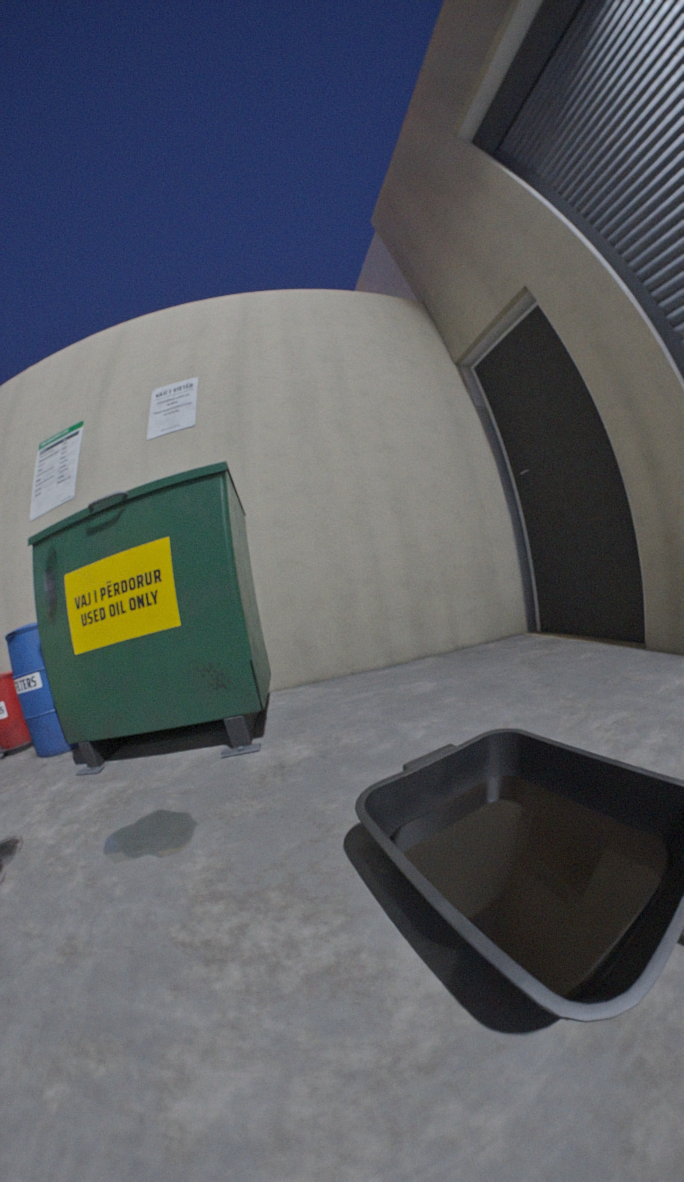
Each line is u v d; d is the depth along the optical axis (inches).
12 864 8.41
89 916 7.69
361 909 11.15
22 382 24.51
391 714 36.93
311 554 56.47
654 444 23.28
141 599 28.33
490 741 19.33
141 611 28.48
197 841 16.80
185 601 29.80
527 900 8.71
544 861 10.53
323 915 10.92
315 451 53.84
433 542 62.10
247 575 41.72
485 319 38.94
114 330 31.60
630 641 43.11
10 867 8.03
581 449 40.87
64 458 37.49
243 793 23.36
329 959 8.23
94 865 12.05
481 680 42.78
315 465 54.29
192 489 28.25
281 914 10.99
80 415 36.31
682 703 18.73
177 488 27.73
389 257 48.89
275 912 11.11
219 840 17.09
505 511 65.87
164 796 22.77
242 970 7.27
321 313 47.18
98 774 26.52
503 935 7.39
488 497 64.32
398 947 8.59
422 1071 2.67
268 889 12.78
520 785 17.18
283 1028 4.58
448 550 63.14
